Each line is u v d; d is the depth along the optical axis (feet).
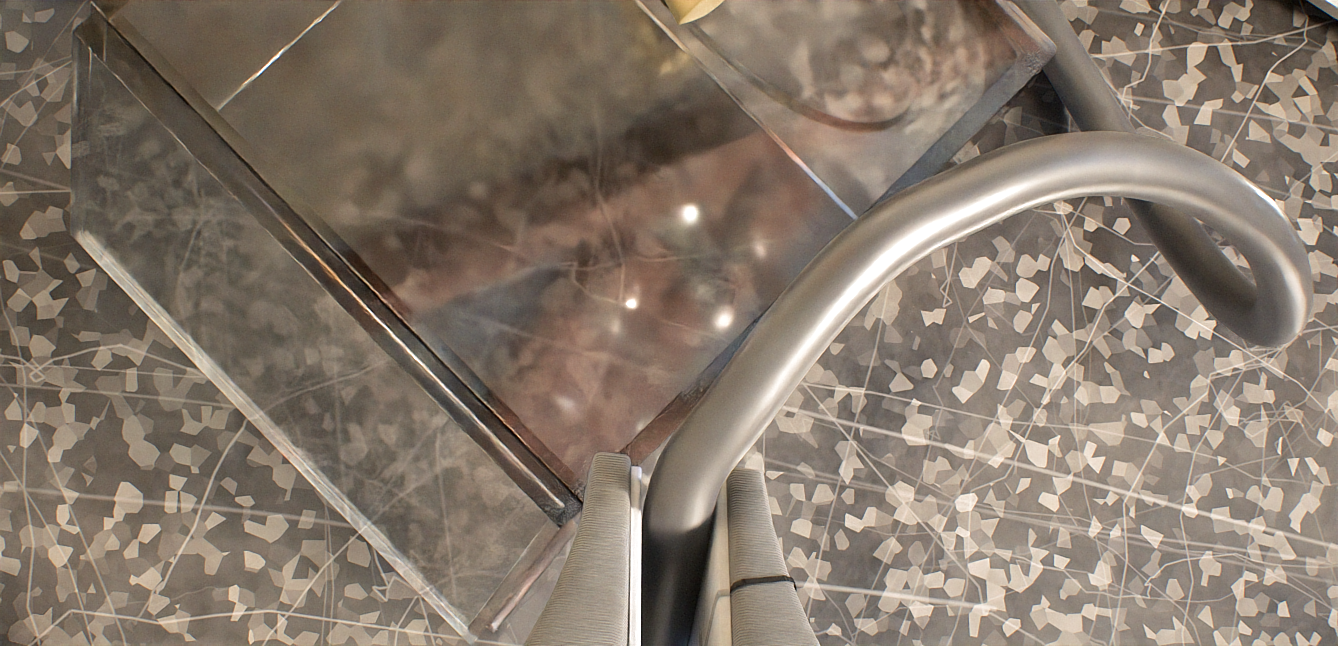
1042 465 1.339
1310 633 1.341
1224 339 1.371
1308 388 1.372
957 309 1.351
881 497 1.322
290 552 1.269
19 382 1.267
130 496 1.263
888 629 1.307
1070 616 1.323
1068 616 1.323
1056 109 1.385
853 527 1.316
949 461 1.332
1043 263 1.364
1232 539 1.346
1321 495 1.359
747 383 0.930
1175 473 1.349
